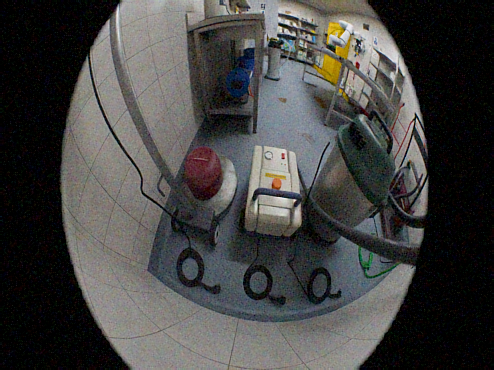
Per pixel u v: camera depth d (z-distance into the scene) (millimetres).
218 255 648
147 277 375
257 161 624
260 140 1111
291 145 1080
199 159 642
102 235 191
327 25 2095
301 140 1120
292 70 2696
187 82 731
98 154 180
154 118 501
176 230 641
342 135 352
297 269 588
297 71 2708
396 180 417
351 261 536
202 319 295
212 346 164
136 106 195
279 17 2830
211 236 584
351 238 140
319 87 2151
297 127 1229
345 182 332
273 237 607
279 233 560
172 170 742
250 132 1171
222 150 1056
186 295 461
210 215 640
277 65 1855
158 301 251
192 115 904
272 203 507
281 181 560
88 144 115
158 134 558
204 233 711
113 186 279
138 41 206
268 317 434
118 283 141
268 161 623
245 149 1055
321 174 520
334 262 567
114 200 285
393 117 639
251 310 492
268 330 300
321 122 1326
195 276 579
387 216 509
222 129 1209
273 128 1205
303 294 508
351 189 307
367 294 271
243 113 1033
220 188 752
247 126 1222
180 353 94
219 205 696
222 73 1391
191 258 630
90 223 127
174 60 522
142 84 350
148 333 87
